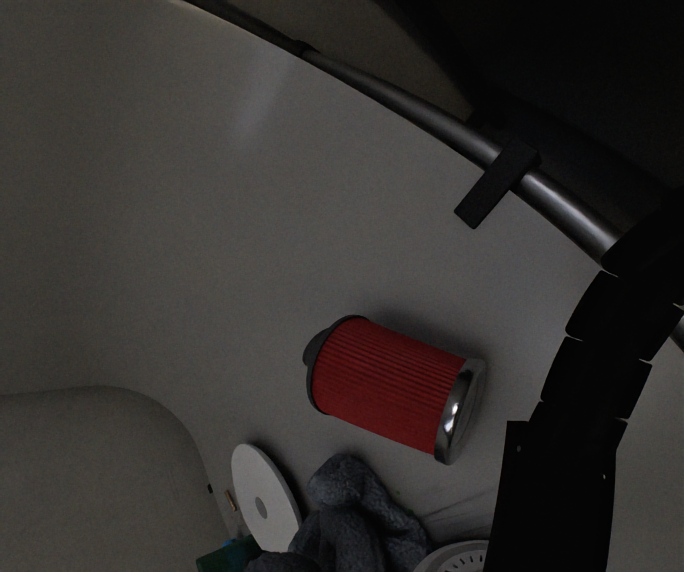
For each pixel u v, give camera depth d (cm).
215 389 55.5
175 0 23.3
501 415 18.3
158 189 37.9
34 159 26.9
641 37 34.2
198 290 47.6
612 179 57.2
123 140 32.0
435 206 22.7
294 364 36.2
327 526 23.1
